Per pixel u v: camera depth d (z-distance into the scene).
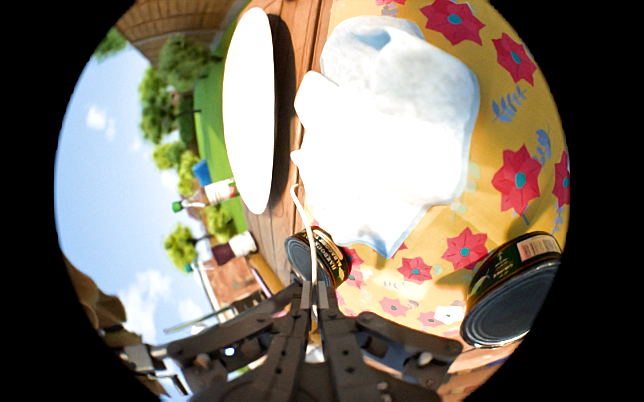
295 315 0.061
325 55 0.084
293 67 0.122
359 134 0.064
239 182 0.312
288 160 0.179
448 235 0.067
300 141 0.156
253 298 0.797
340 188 0.079
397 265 0.102
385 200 0.080
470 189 0.052
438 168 0.052
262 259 0.516
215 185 0.330
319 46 0.091
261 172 0.243
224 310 0.815
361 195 0.080
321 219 0.159
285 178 0.197
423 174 0.054
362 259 0.132
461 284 0.059
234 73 0.208
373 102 0.073
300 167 0.121
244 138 0.267
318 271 0.143
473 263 0.052
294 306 0.076
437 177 0.052
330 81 0.090
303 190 0.173
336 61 0.083
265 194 0.201
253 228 0.467
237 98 0.247
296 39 0.104
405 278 0.098
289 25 0.101
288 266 0.316
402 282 0.101
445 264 0.070
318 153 0.087
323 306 0.072
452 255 0.065
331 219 0.102
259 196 0.235
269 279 0.457
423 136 0.058
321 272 0.138
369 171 0.065
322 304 0.074
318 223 0.169
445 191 0.052
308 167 0.110
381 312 0.129
